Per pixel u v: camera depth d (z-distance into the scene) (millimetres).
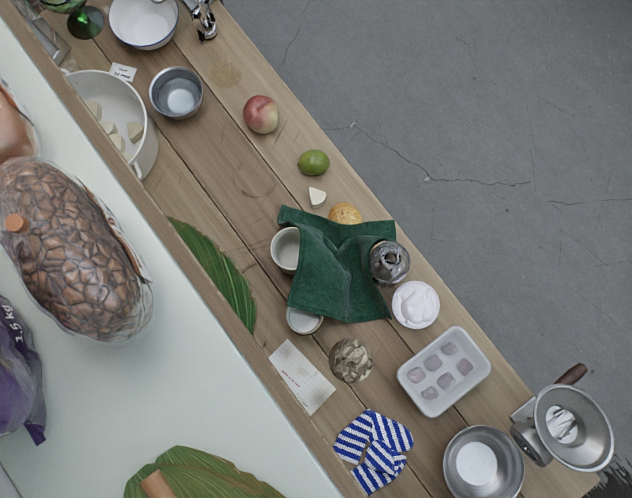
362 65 2303
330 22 2340
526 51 2312
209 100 1328
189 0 1365
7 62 561
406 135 2245
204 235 1246
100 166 540
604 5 2351
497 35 2326
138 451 491
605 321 2105
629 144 2236
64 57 1344
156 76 1277
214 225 1271
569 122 2254
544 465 1030
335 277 1167
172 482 464
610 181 2207
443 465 1121
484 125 2252
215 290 820
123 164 856
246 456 490
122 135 1307
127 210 532
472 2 2355
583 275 2138
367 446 1181
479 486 1162
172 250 831
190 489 464
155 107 1263
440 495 1162
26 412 438
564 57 2307
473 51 2313
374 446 1166
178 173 1294
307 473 487
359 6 2353
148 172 1285
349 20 2341
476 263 2148
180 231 1256
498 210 2186
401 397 1199
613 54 2309
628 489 1994
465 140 2241
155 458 490
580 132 2246
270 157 1301
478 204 2191
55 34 1295
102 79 1253
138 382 502
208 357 506
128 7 1348
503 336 2096
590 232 2169
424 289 1197
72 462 489
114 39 1358
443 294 1240
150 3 1359
